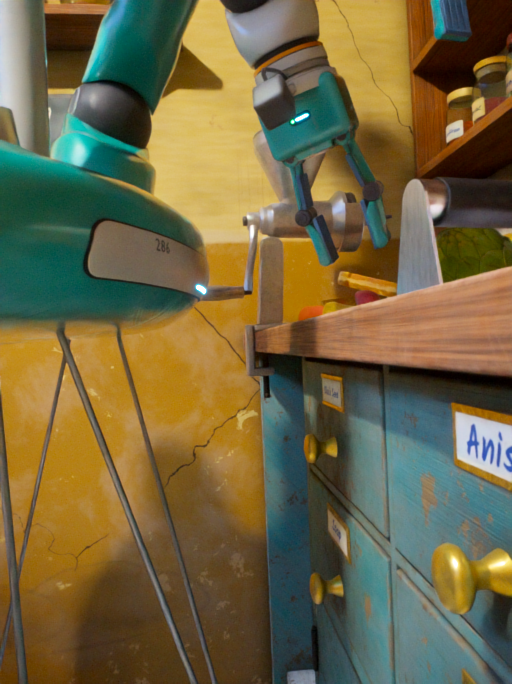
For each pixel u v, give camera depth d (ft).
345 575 1.697
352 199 3.048
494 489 0.797
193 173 3.963
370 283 2.062
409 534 1.143
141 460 3.917
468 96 3.831
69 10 3.434
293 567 3.949
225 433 3.982
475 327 0.622
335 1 4.081
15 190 1.062
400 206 4.129
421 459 1.063
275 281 3.084
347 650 1.734
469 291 0.632
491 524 0.809
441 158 3.644
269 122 1.240
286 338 1.983
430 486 1.026
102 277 1.249
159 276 1.440
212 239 3.976
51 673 3.845
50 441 3.850
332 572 1.875
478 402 0.833
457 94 3.732
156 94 2.289
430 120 4.078
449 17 1.271
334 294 4.072
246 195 4.004
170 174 3.946
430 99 4.079
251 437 4.002
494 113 2.978
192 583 3.952
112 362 3.898
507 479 0.750
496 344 0.579
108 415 3.893
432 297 0.734
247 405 3.999
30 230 1.081
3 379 3.818
